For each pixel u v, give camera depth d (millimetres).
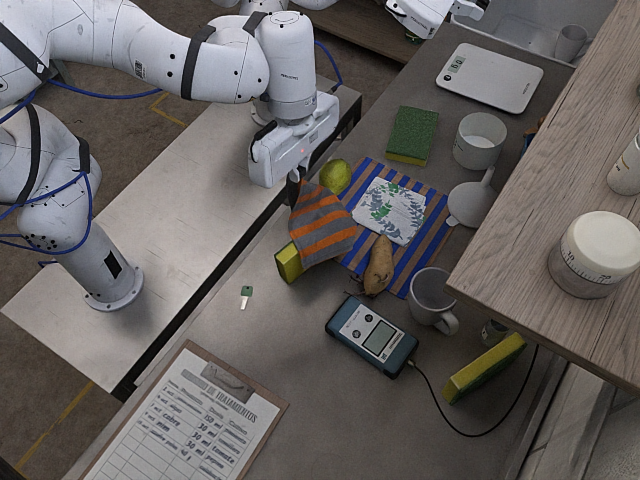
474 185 1059
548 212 529
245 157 1271
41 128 796
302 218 982
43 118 803
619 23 668
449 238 1072
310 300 1011
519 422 887
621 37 655
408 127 1189
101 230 955
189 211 1196
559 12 1812
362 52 2654
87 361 1024
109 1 621
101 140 2404
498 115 1237
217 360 953
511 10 1898
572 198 536
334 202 1018
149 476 857
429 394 915
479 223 1070
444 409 901
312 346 964
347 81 2553
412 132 1181
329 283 1028
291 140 809
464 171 1157
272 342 970
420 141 1168
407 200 1110
